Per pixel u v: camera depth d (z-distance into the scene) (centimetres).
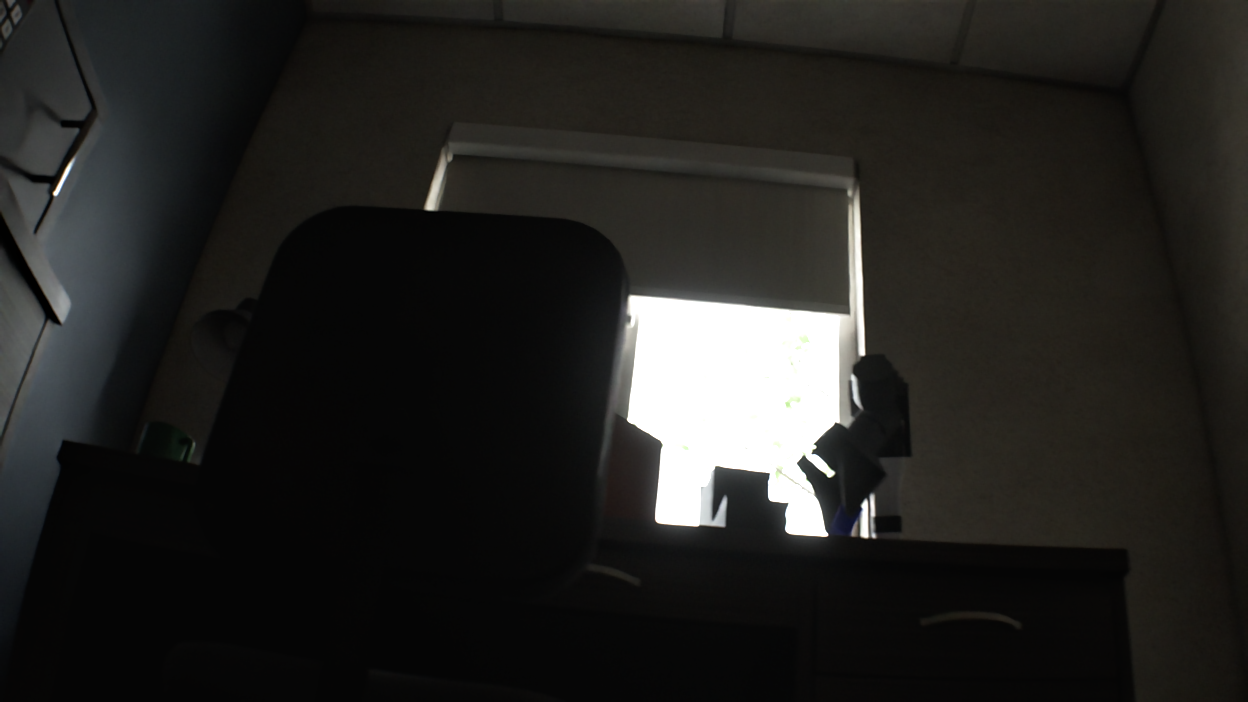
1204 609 200.9
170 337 220.6
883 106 279.9
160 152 208.0
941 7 274.7
